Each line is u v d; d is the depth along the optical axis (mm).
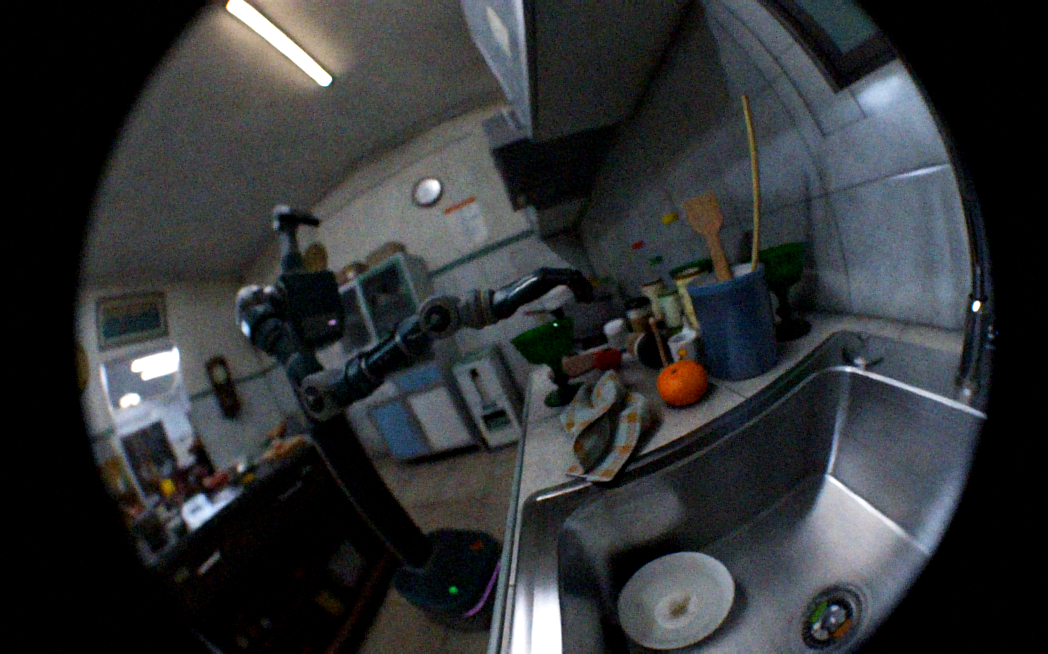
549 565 152
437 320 377
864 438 120
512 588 137
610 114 601
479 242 2187
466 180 2123
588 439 266
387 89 1373
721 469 207
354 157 1974
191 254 1167
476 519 1212
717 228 362
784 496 201
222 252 1638
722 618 88
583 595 145
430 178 2095
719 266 344
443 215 2165
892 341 114
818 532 117
